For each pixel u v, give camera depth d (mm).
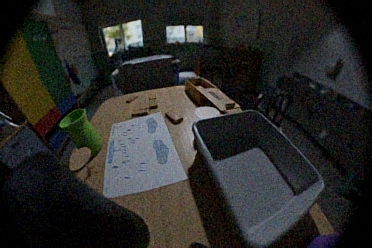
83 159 210
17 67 448
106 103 580
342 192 481
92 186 220
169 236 152
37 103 756
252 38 1753
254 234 121
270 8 1058
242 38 1961
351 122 407
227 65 1395
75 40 1690
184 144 327
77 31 1678
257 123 305
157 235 153
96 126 414
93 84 2372
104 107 543
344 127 472
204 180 241
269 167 240
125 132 375
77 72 1901
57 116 1095
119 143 336
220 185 155
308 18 635
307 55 878
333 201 470
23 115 583
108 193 211
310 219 119
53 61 935
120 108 515
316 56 763
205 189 224
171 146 322
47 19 807
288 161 204
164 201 207
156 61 829
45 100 878
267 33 1374
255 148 293
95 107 2157
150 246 136
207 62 3660
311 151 971
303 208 99
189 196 214
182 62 3415
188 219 177
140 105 519
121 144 332
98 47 2531
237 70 2182
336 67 559
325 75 730
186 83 594
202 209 191
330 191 548
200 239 146
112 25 2305
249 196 195
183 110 464
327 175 678
